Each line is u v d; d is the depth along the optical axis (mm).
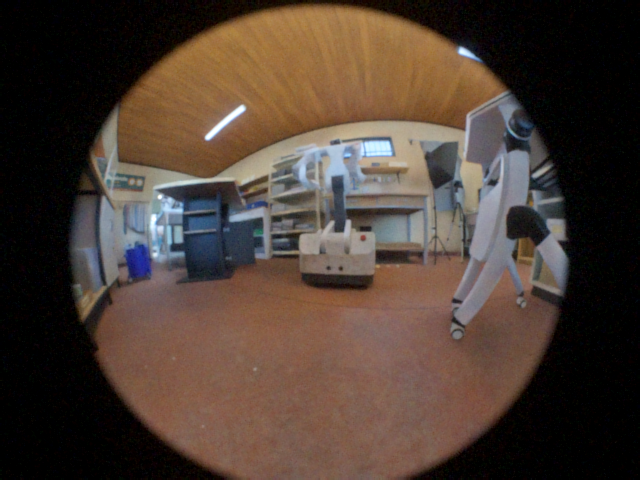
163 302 428
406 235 1753
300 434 85
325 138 1922
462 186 1051
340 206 1108
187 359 190
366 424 97
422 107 948
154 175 1425
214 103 820
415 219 1671
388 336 355
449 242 1500
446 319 342
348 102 1242
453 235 1459
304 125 1825
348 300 657
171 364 142
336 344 354
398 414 100
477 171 1052
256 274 1169
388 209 1516
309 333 415
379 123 1554
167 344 200
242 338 355
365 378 215
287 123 1721
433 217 1558
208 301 573
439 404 79
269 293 760
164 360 139
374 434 72
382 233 1877
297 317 518
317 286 877
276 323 468
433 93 597
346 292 758
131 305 255
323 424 109
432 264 1185
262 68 534
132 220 998
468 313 210
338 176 1057
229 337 345
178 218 1512
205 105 775
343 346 342
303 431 92
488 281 165
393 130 1505
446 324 317
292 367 263
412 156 1504
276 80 773
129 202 952
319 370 255
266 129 1791
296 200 2265
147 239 1557
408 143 1473
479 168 1014
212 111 950
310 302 656
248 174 2587
